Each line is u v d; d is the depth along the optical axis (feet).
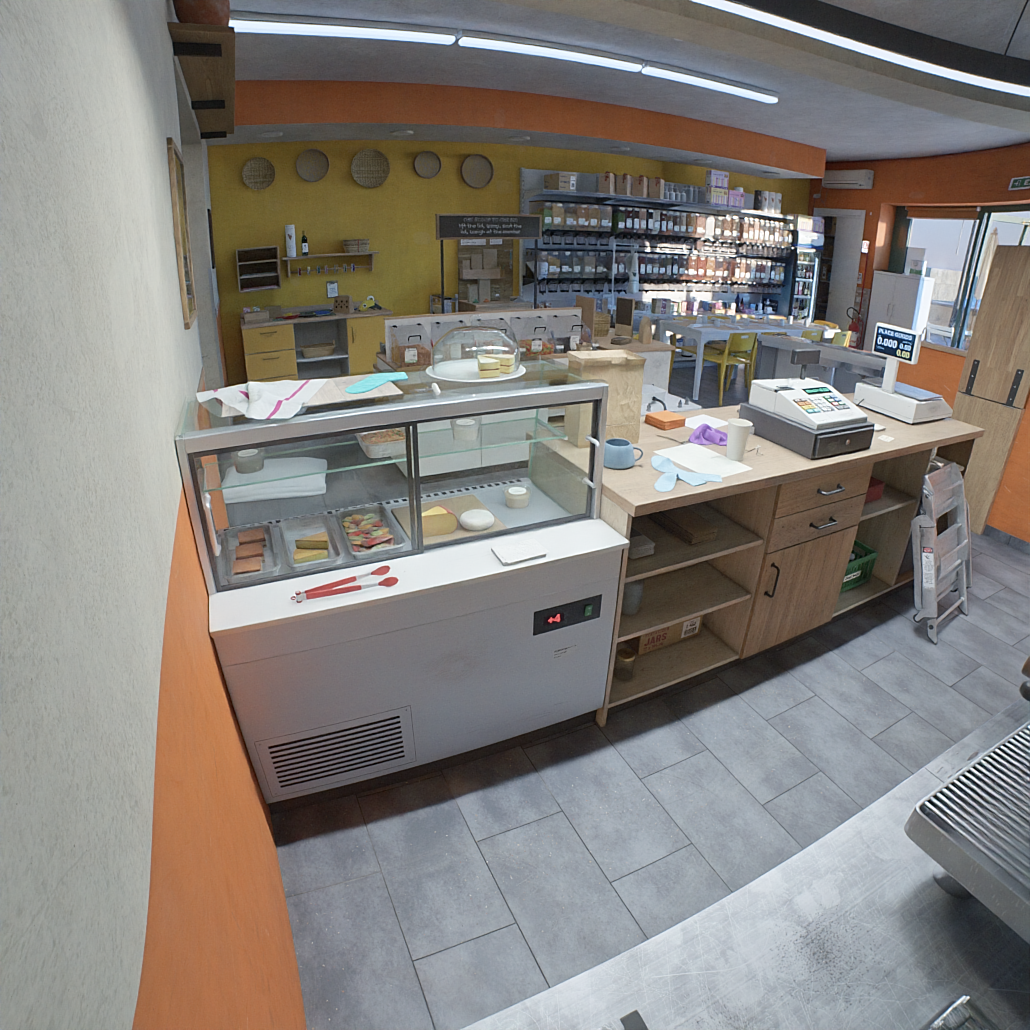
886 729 6.690
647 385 10.304
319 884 5.099
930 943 2.027
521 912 4.899
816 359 7.934
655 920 4.762
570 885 5.151
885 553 9.149
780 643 8.346
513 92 16.879
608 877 5.213
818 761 6.348
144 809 1.785
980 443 11.092
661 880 5.143
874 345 8.794
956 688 7.238
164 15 6.270
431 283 21.700
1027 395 10.090
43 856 1.062
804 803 5.823
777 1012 1.842
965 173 19.894
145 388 3.414
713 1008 1.863
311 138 17.634
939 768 2.787
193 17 7.014
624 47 12.090
